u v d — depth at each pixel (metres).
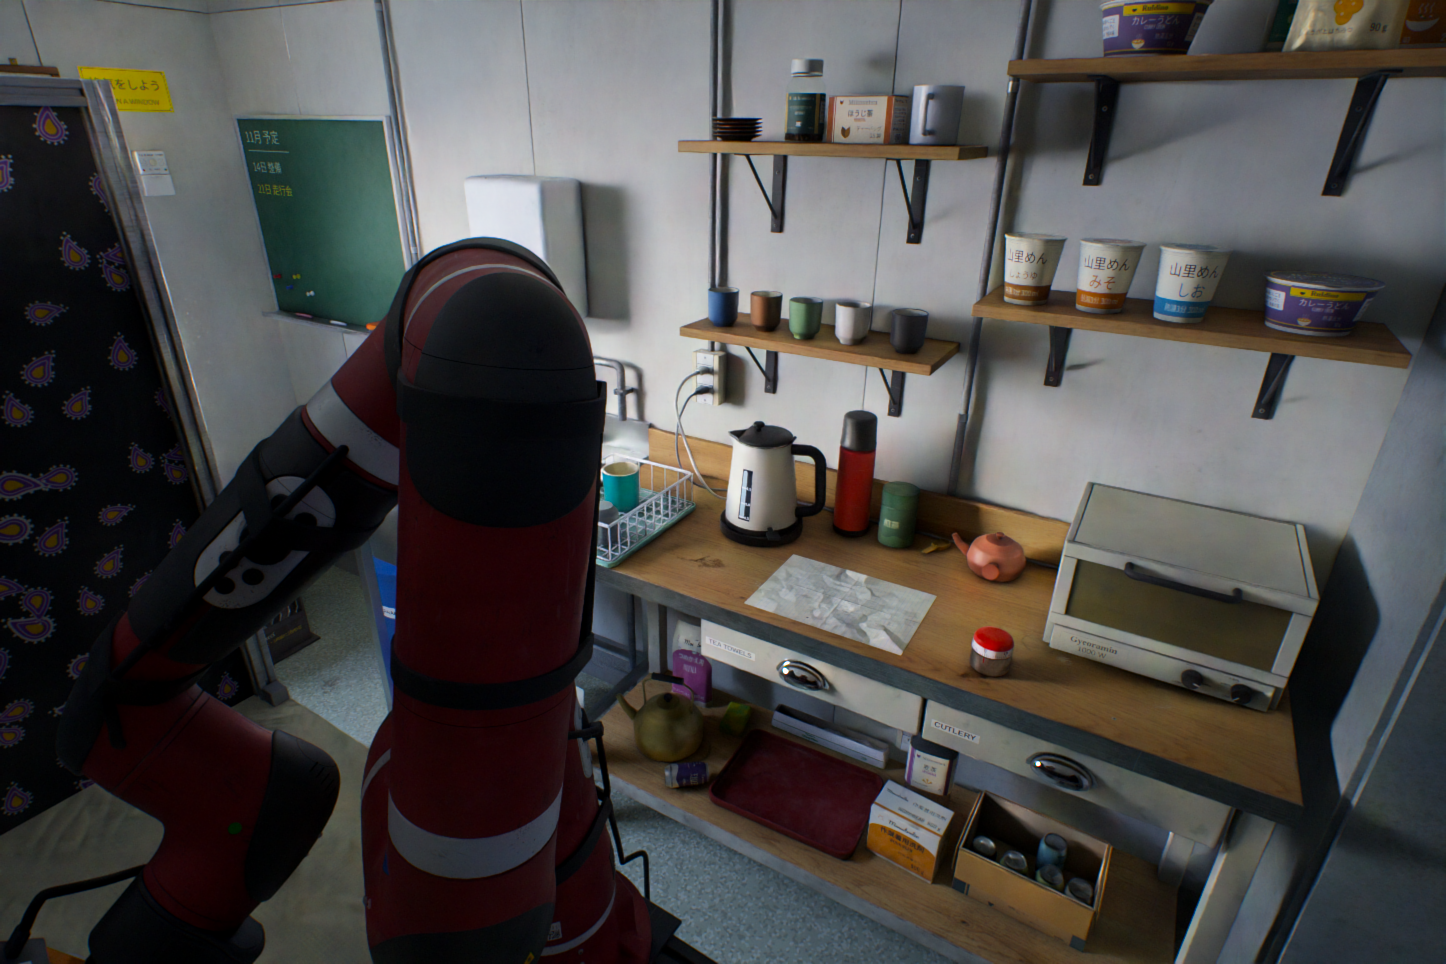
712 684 2.260
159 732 0.546
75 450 1.011
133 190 0.974
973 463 1.620
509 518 0.389
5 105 0.878
